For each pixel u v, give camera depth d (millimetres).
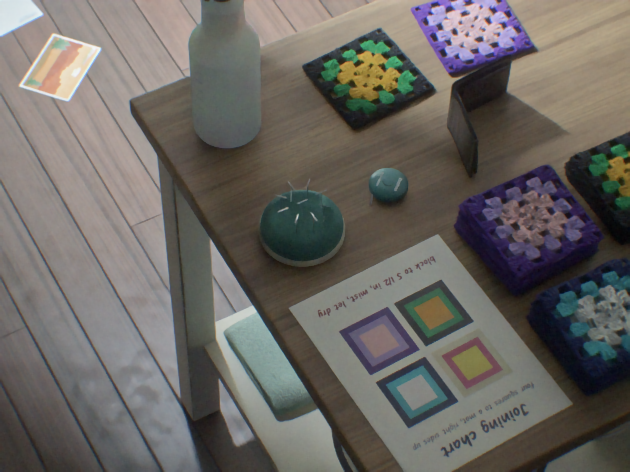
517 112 2128
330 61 2166
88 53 3197
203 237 2325
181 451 2680
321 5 3286
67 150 3052
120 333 2814
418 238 2004
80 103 3121
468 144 2031
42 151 3050
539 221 1967
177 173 2058
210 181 2051
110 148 3057
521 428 1848
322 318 1931
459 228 2008
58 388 2747
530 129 2111
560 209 1979
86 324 2824
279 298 1948
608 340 1868
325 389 1875
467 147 2039
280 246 1960
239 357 2528
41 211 2967
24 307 2842
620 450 2449
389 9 2234
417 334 1920
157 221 2958
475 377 1886
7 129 3080
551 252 1940
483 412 1859
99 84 3150
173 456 2675
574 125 2117
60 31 3231
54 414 2717
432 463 1819
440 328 1926
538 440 1840
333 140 2094
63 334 2811
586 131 2111
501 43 2190
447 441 1836
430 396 1870
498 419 1854
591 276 1920
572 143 2099
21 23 3240
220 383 2759
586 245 1949
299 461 2428
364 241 2000
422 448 1830
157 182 3011
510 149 2091
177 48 3210
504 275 1955
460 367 1894
